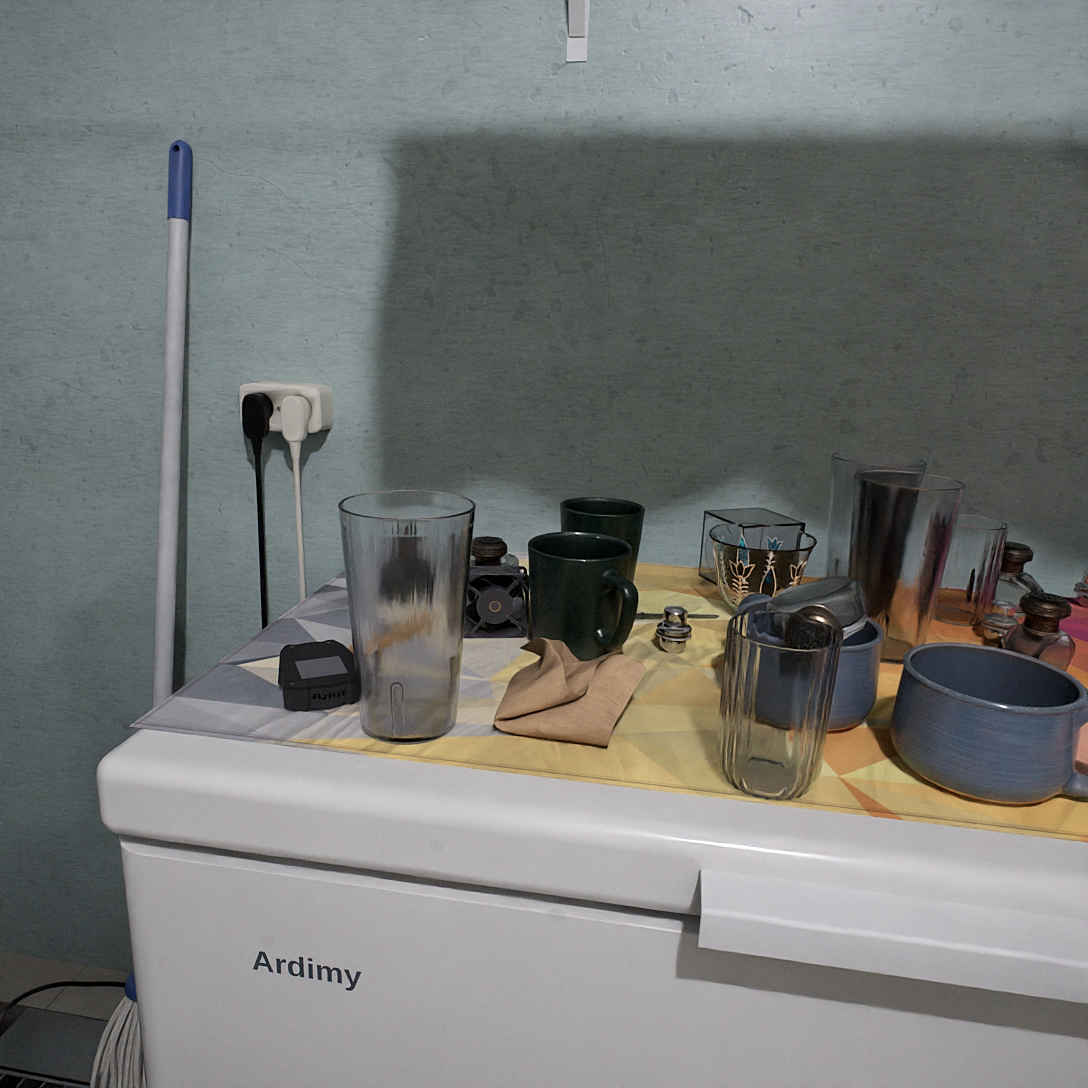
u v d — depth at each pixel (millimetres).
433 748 540
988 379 982
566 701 553
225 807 503
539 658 625
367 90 1012
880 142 938
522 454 1095
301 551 1118
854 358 1000
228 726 558
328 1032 540
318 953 525
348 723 569
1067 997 409
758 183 968
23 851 1407
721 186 976
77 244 1120
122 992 1394
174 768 510
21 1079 1238
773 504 1059
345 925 516
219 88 1039
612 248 1012
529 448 1091
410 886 507
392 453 1123
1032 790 485
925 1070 476
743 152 963
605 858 470
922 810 492
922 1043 472
